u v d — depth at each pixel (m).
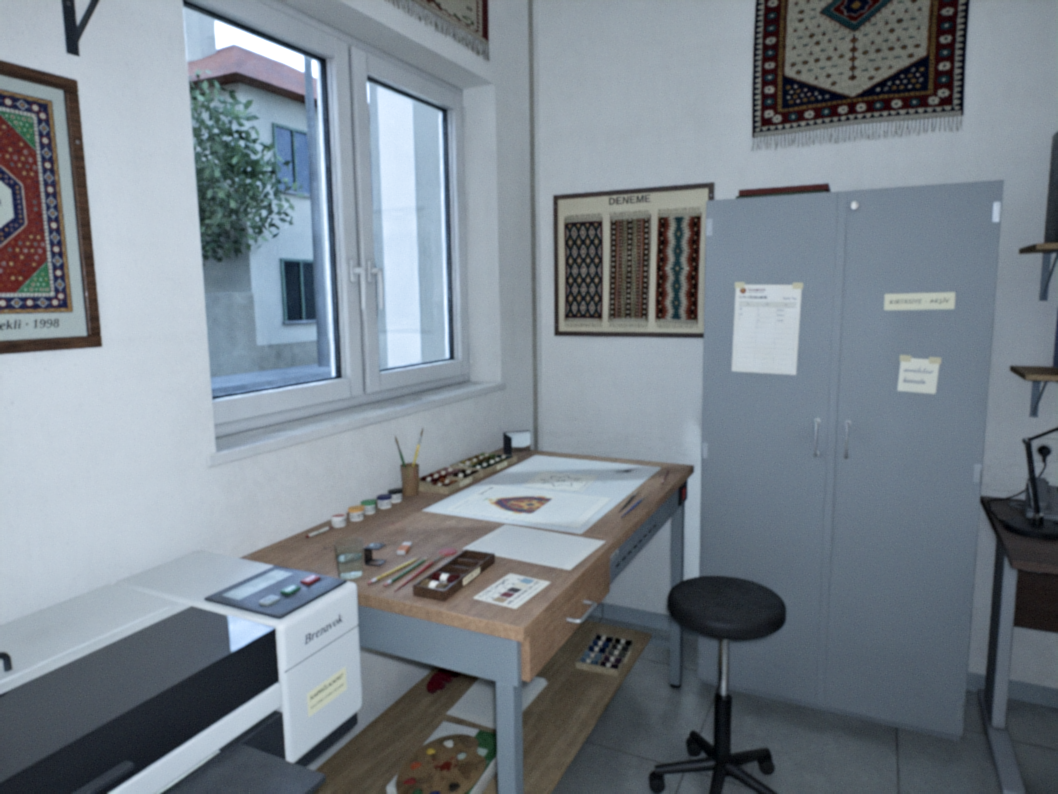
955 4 2.382
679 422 2.994
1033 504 2.145
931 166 2.480
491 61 2.704
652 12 2.832
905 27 2.452
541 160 3.120
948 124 2.443
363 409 2.250
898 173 2.527
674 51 2.813
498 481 2.389
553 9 3.010
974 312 2.113
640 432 3.076
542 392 3.261
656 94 2.865
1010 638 2.283
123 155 1.414
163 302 1.508
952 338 2.146
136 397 1.462
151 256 1.478
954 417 2.170
